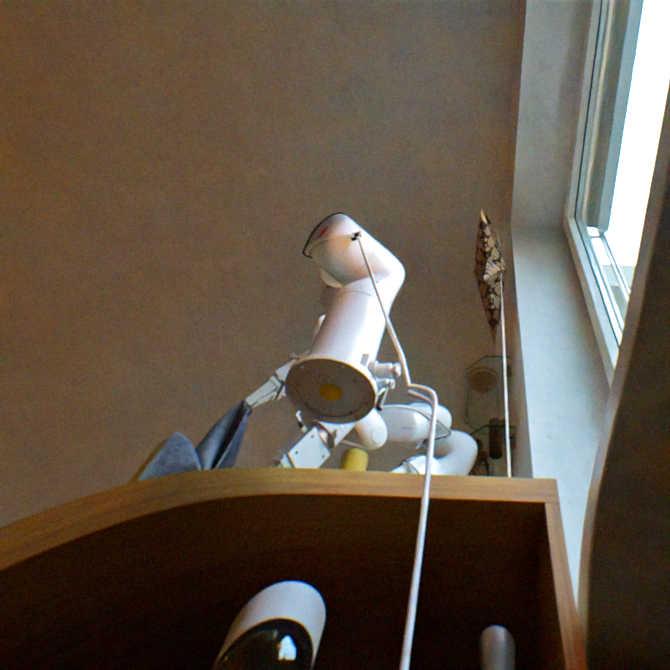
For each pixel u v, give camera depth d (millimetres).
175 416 3418
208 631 728
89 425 3409
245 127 2623
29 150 2688
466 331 3097
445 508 671
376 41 2448
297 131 2627
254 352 3195
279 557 702
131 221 2848
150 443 3496
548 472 1153
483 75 2503
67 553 668
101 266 2966
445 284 2970
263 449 3538
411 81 2519
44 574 673
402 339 3128
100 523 668
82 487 3576
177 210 2815
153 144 2666
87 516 677
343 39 2447
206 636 730
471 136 2624
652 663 563
